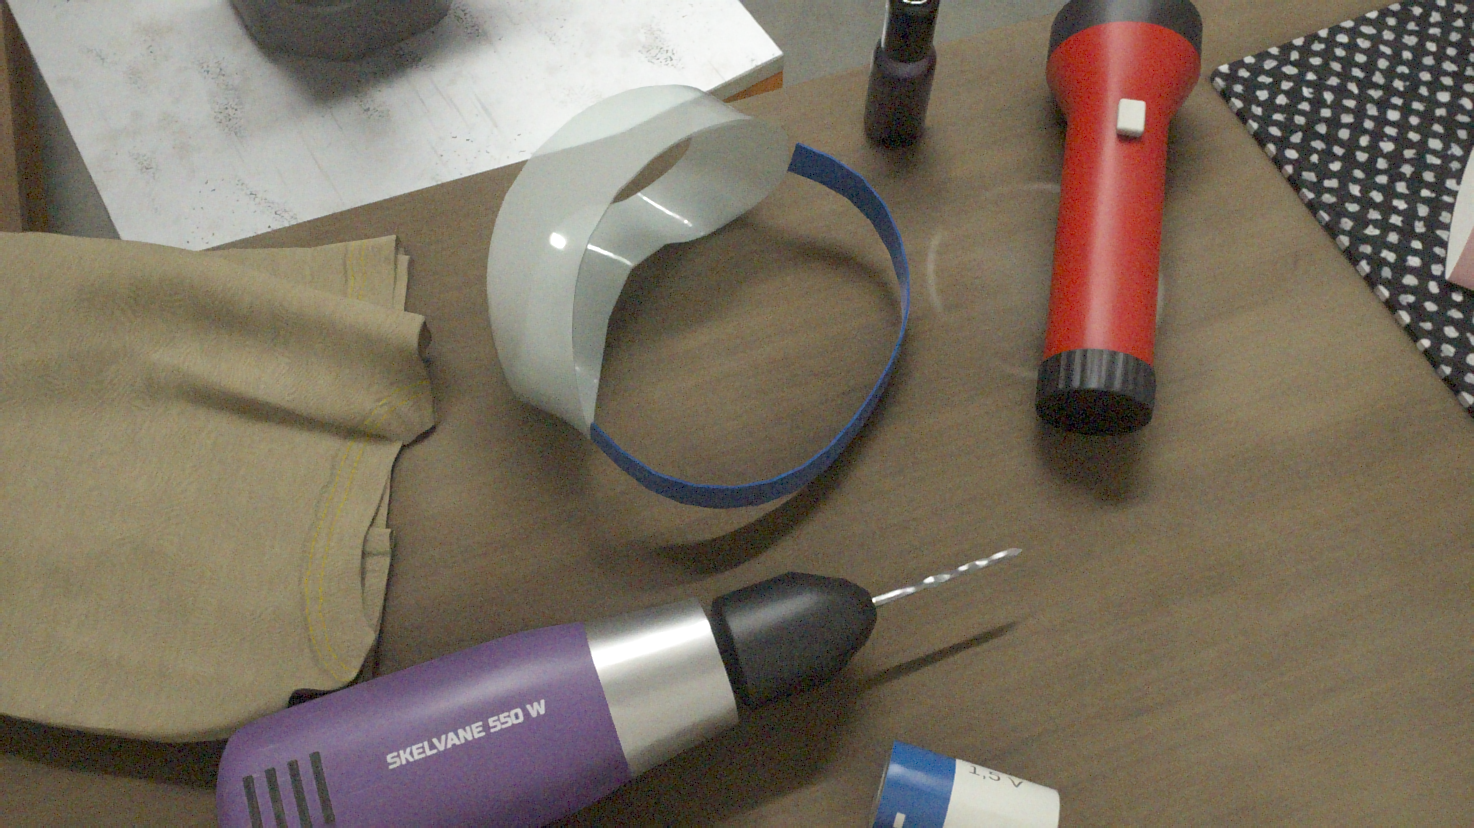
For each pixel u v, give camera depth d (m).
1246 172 0.546
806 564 0.465
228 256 0.526
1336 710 0.437
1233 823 0.420
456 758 0.371
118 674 0.438
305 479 0.475
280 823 0.361
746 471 0.483
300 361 0.484
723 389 0.500
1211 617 0.453
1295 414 0.491
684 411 0.495
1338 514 0.471
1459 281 0.507
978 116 0.562
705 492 0.447
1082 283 0.471
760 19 1.656
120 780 0.432
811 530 0.471
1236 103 0.558
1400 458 0.482
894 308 0.516
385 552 0.462
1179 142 0.554
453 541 0.471
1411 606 0.454
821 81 0.573
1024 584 0.460
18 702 0.425
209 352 0.496
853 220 0.537
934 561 0.465
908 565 0.464
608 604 0.459
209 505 0.469
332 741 0.373
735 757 0.433
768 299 0.519
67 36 0.785
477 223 0.539
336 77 0.766
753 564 0.465
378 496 0.476
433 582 0.464
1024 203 0.540
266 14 0.746
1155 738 0.434
